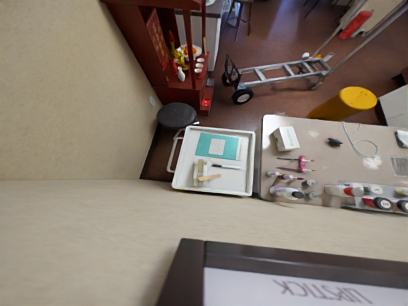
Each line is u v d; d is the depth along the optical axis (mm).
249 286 78
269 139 653
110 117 752
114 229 147
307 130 674
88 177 679
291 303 70
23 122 413
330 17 2272
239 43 1999
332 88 1747
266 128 673
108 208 222
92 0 548
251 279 84
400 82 1809
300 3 2394
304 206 504
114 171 865
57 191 315
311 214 356
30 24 391
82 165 634
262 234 177
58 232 128
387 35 2144
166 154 1395
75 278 78
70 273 81
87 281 77
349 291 82
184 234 153
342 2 2369
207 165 588
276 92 1703
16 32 368
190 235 152
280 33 2099
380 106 1620
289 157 624
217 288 74
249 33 2038
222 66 1833
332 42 2055
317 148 643
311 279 90
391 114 1465
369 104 1184
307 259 99
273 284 82
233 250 101
